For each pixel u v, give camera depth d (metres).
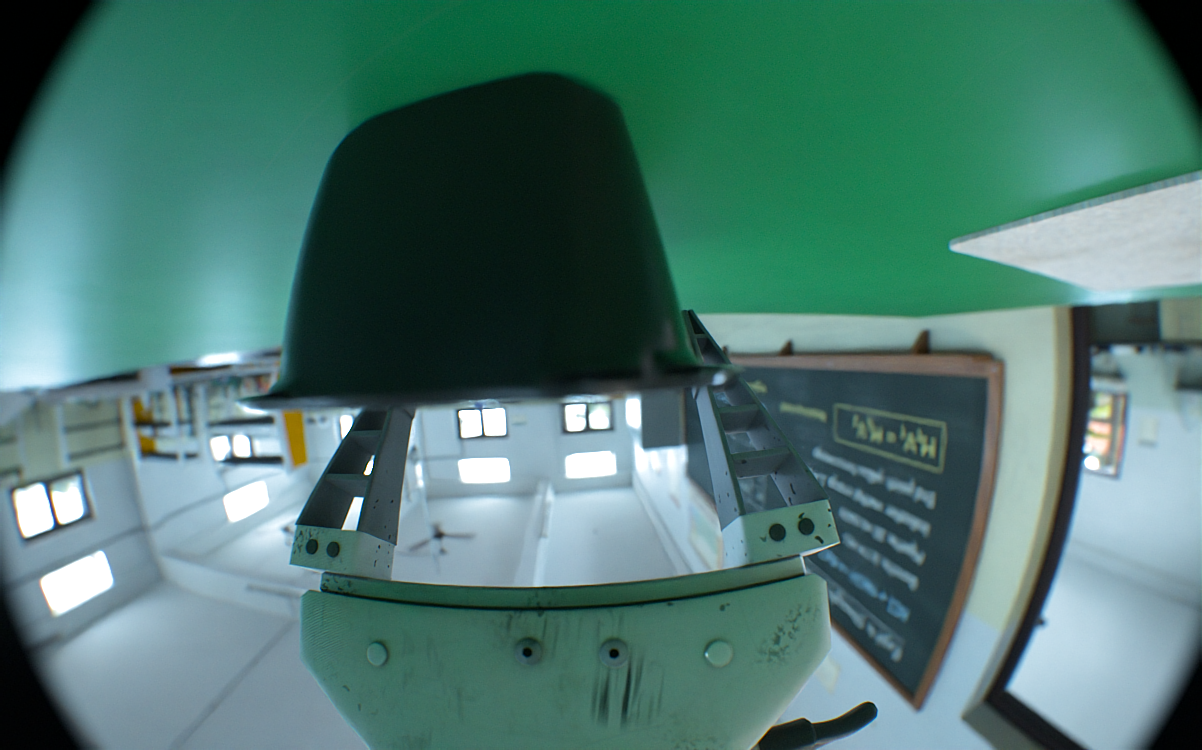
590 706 0.057
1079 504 1.988
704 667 0.061
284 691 1.806
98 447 1.901
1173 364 0.977
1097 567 1.589
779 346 1.932
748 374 2.317
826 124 0.061
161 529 2.646
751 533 0.081
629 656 0.063
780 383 1.926
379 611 0.066
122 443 2.207
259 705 1.548
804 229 0.132
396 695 0.055
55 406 1.223
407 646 0.062
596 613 0.069
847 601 1.290
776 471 0.104
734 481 0.089
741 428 0.113
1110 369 1.702
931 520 0.908
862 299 0.318
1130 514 1.340
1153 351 1.188
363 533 0.081
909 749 0.724
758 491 2.221
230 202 0.060
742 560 0.081
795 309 0.409
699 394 0.117
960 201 0.084
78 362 0.155
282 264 0.113
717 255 0.176
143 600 1.958
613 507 6.590
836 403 1.449
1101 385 1.817
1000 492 0.668
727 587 0.078
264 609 2.756
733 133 0.069
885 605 1.060
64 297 0.050
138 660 1.199
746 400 0.109
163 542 2.625
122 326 0.115
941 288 0.235
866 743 0.947
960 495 0.802
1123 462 1.511
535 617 0.068
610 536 5.427
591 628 0.067
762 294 0.300
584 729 0.054
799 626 0.065
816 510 0.083
